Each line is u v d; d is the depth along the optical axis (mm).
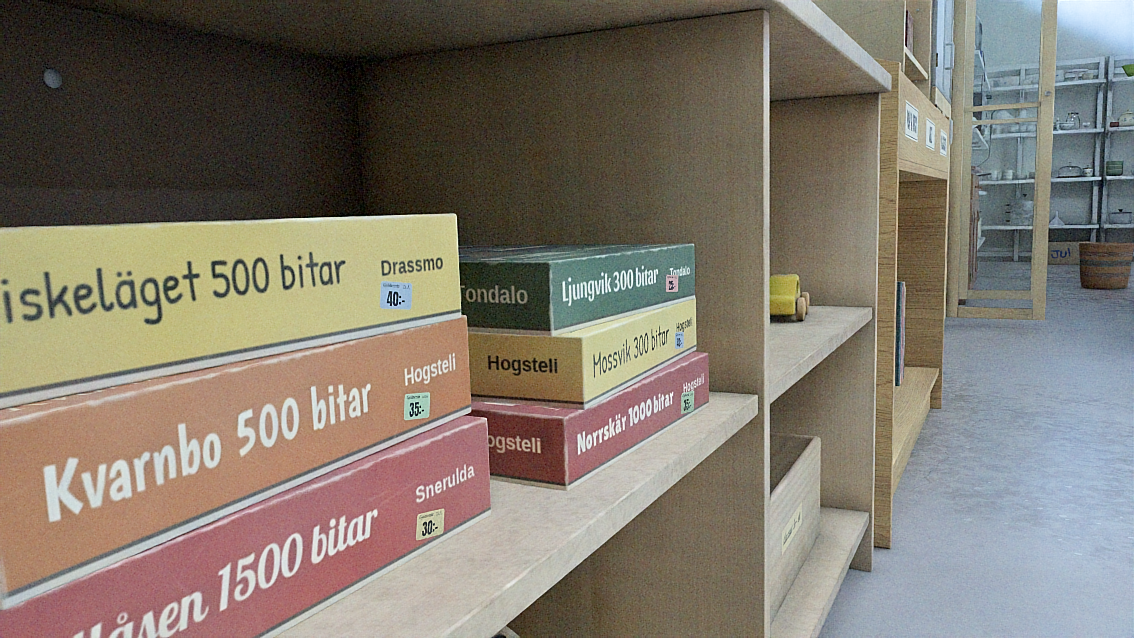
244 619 332
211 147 752
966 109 3897
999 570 1394
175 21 698
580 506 487
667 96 761
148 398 293
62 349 280
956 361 3171
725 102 739
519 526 459
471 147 859
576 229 819
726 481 785
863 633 1205
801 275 1387
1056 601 1282
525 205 840
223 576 323
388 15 700
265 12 677
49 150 627
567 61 800
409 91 883
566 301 530
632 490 513
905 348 2486
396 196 908
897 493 1772
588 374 525
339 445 382
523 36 802
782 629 1018
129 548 288
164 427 300
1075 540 1504
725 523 791
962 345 3507
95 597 279
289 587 351
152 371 307
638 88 772
